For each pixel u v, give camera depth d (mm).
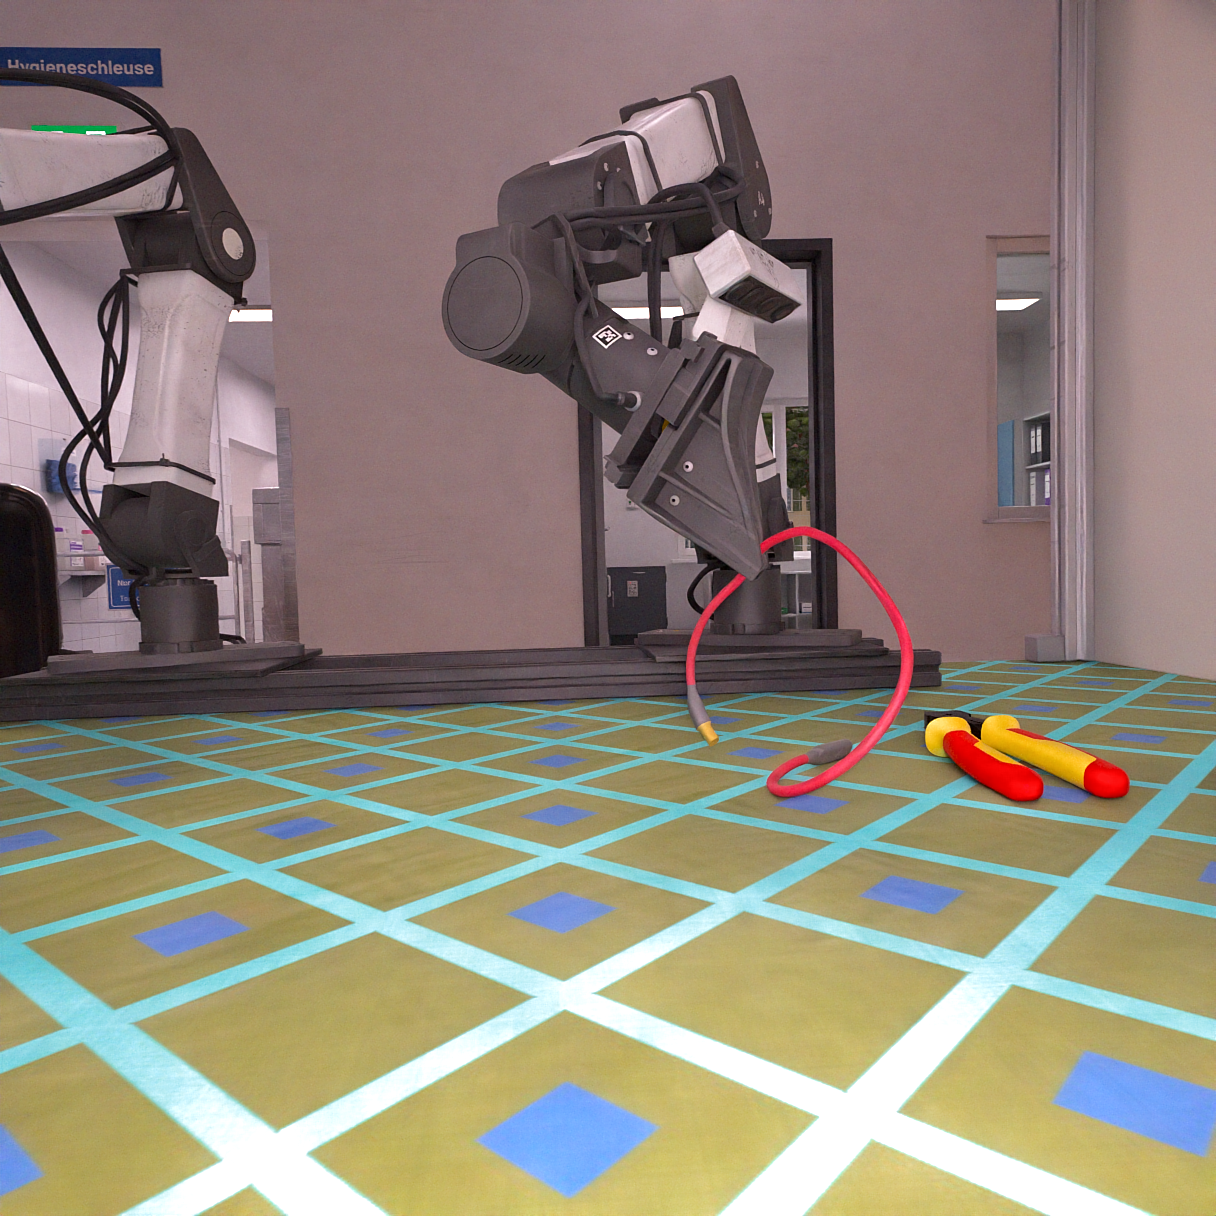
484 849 359
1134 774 455
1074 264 923
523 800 434
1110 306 901
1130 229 869
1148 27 839
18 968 263
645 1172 166
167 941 278
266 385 9115
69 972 259
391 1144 176
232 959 264
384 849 363
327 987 244
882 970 245
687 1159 169
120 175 733
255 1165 172
